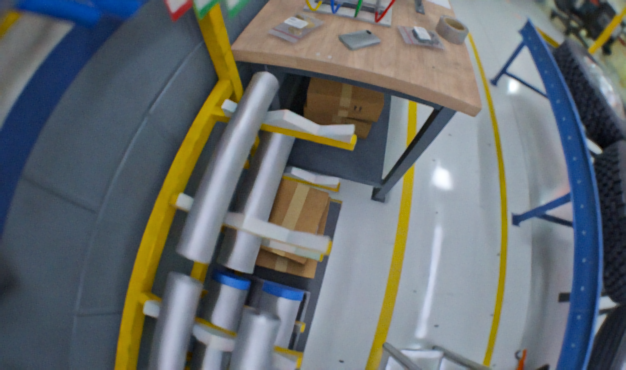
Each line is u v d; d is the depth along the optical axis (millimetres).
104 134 278
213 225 367
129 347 300
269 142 688
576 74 858
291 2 663
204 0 240
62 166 205
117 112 295
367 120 1173
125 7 121
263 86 470
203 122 505
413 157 885
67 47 159
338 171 1215
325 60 540
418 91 544
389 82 547
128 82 299
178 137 494
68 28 148
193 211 361
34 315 131
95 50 208
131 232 383
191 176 591
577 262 705
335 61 540
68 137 207
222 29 436
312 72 634
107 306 304
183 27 380
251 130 441
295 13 631
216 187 380
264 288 549
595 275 553
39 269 160
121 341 301
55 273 190
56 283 189
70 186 224
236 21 568
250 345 284
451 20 620
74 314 218
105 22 203
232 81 566
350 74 559
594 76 817
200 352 452
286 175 758
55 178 194
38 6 65
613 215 545
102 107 260
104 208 304
